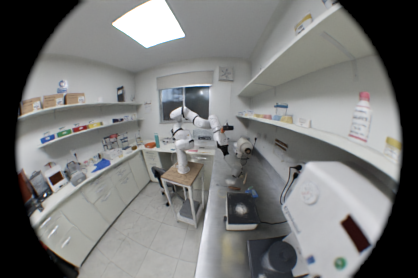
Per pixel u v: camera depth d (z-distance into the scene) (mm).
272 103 818
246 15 407
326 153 276
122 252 517
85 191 537
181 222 1105
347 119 159
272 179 731
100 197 717
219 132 651
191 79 1479
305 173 138
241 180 754
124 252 529
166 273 467
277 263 133
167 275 449
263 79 620
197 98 1712
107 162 942
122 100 1279
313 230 80
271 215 423
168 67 1455
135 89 1664
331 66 163
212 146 1497
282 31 374
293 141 540
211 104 1649
